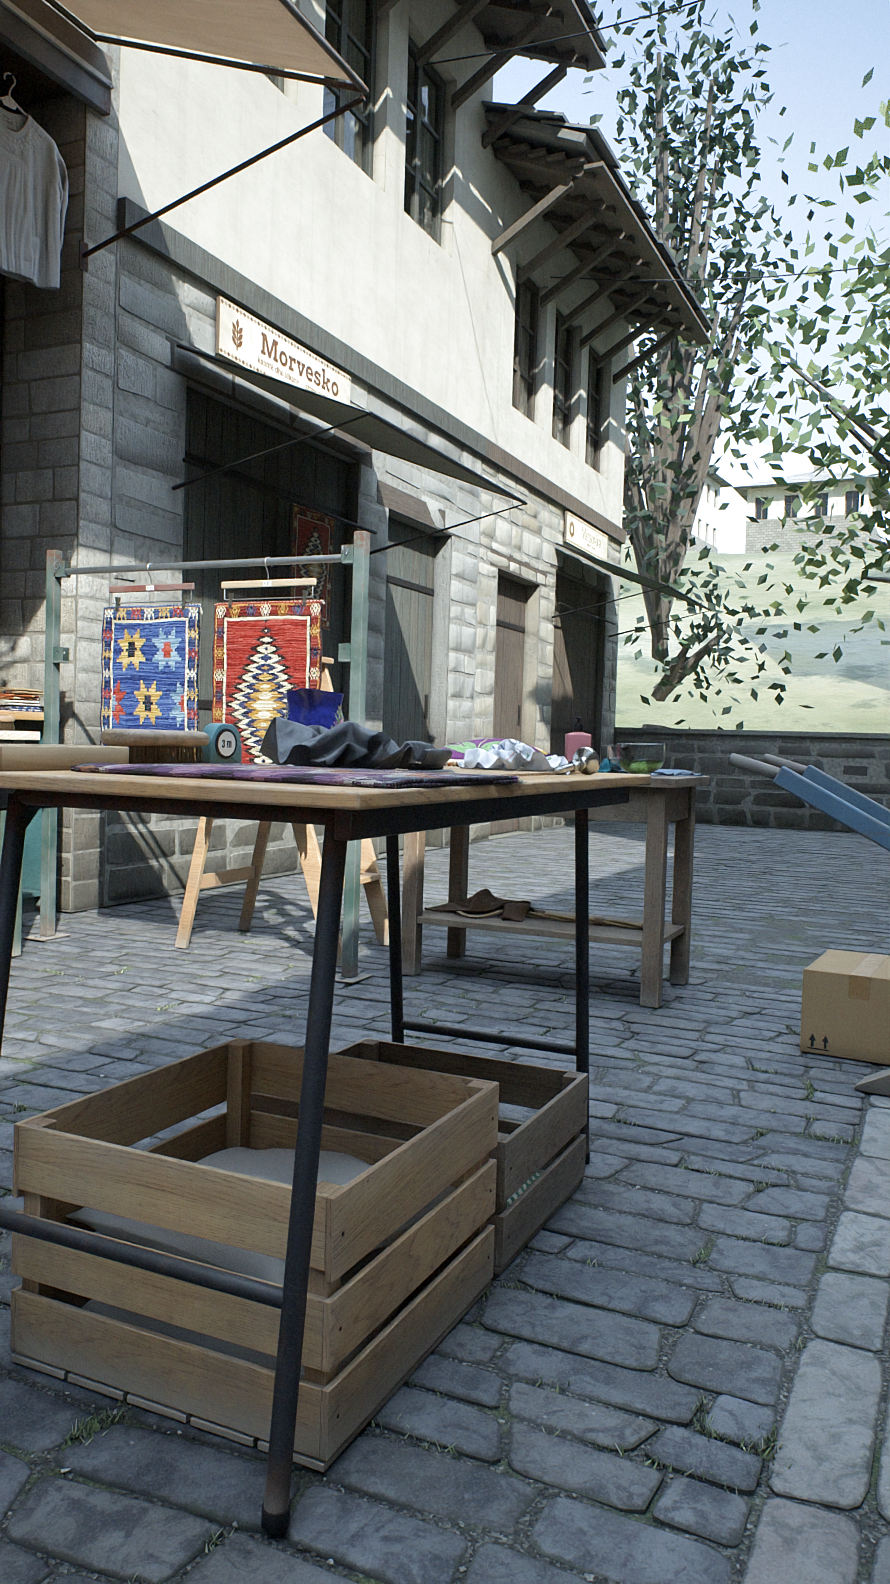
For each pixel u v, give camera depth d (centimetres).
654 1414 132.8
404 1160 133.7
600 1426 129.9
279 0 363.3
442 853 786.2
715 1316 155.9
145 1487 117.2
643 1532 112.7
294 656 373.6
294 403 595.4
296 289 619.9
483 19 811.6
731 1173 208.7
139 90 499.3
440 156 794.7
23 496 489.3
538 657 993.2
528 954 419.7
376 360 705.1
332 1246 118.8
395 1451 124.4
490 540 883.2
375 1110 168.9
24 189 450.4
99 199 479.3
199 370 544.4
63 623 480.7
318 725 176.2
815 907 570.4
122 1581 104.5
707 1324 153.7
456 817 133.5
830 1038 290.1
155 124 509.9
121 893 509.7
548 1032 308.9
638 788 340.3
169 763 160.7
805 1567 108.4
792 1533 113.1
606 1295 160.8
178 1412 128.2
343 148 677.2
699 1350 146.8
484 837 897.1
